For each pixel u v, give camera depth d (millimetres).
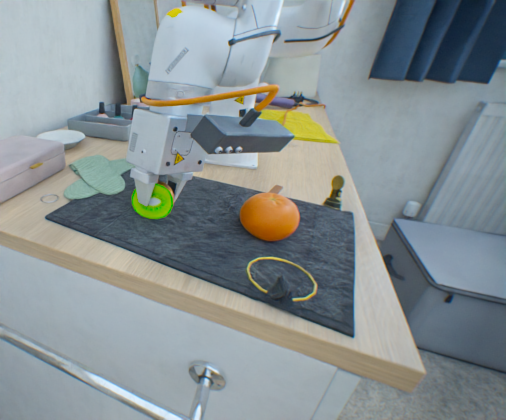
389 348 246
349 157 1495
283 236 353
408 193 1449
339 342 251
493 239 1112
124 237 379
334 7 428
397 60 1164
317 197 479
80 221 413
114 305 358
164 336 341
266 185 519
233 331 294
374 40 1283
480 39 1112
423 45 1139
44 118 818
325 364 263
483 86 1198
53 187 516
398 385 241
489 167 1214
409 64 1138
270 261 337
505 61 1125
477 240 1105
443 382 924
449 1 1051
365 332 260
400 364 234
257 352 291
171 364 356
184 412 384
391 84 1316
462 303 909
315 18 443
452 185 1288
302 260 338
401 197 1468
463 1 1099
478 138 1194
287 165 600
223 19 320
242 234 384
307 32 464
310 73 1248
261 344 285
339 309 277
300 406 295
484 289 896
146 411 297
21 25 686
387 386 914
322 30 454
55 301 411
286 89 1278
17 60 697
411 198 1451
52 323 438
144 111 365
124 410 449
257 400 318
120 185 504
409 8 1111
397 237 1181
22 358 532
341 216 421
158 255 347
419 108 1308
